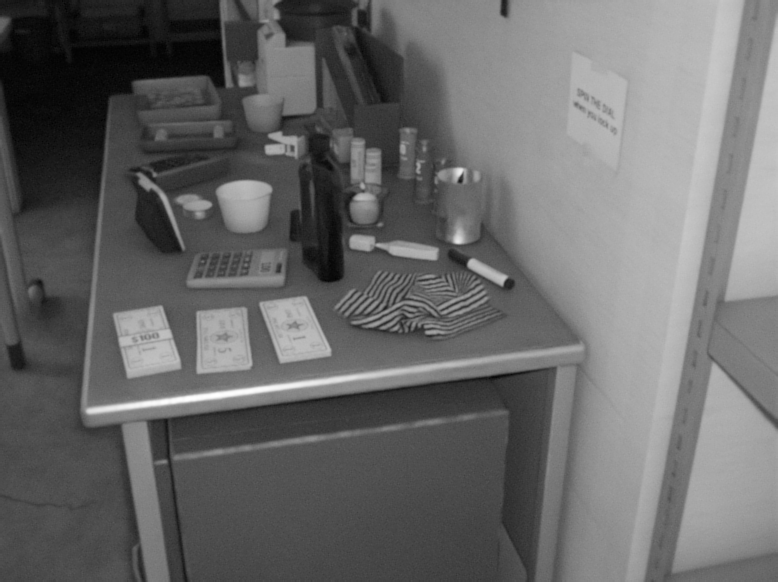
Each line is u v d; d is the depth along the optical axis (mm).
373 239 1478
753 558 1228
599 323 1198
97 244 1510
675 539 1179
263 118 2005
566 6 1192
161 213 1424
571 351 1226
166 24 5763
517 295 1348
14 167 3578
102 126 4563
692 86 926
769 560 1225
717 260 960
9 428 2329
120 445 2271
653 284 1048
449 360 1194
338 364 1179
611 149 1111
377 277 1377
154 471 1177
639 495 1136
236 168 1820
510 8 1383
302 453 1247
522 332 1253
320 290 1360
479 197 1485
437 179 1580
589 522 1297
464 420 1288
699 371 1018
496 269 1424
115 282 1380
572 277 1267
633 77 1041
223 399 1131
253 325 1267
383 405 1309
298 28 2077
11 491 2113
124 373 1157
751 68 868
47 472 2175
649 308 1063
